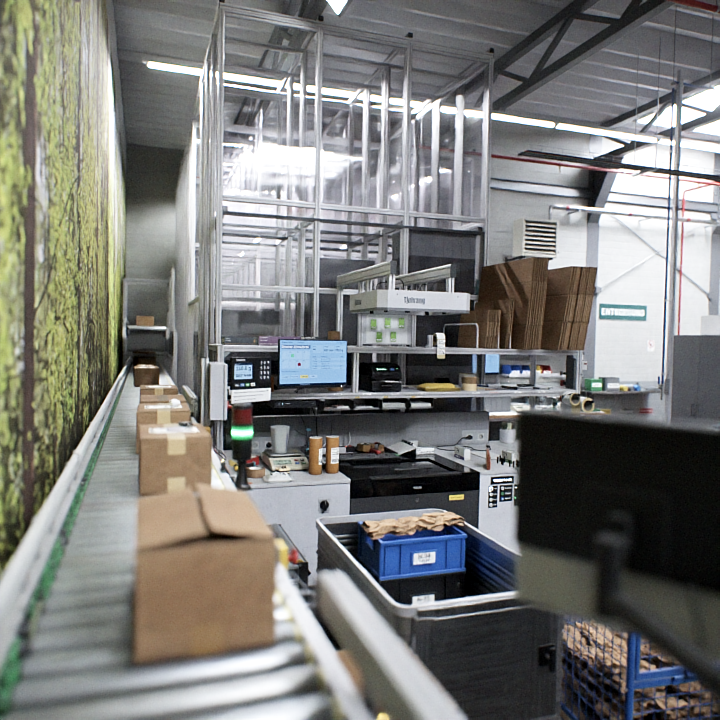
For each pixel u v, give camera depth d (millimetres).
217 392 3352
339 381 4156
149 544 929
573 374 4922
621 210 9472
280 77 6211
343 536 2905
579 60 5828
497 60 7069
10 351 1497
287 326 5748
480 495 3986
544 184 9010
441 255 5243
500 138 8761
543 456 836
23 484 1671
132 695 846
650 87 7770
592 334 9389
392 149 8250
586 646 2711
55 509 1515
